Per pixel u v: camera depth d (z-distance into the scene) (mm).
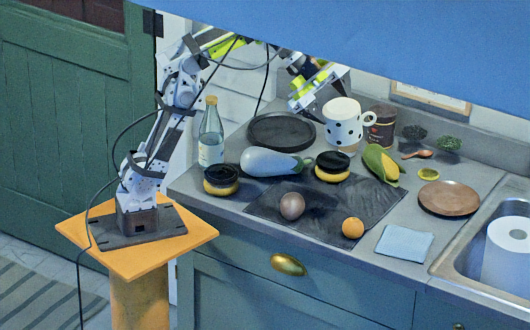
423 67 555
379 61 566
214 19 606
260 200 2940
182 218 2853
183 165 3666
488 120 3067
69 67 3739
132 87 3626
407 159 3114
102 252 2735
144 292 2835
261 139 3147
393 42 557
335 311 2914
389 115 3101
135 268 2689
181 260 3118
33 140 3990
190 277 3131
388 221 2881
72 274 4122
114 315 2909
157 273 2825
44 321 3911
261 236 2926
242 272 3020
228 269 3042
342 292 2872
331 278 2869
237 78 3439
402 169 3001
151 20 3449
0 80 3937
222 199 2941
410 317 2795
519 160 3044
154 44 3507
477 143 3087
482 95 545
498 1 519
